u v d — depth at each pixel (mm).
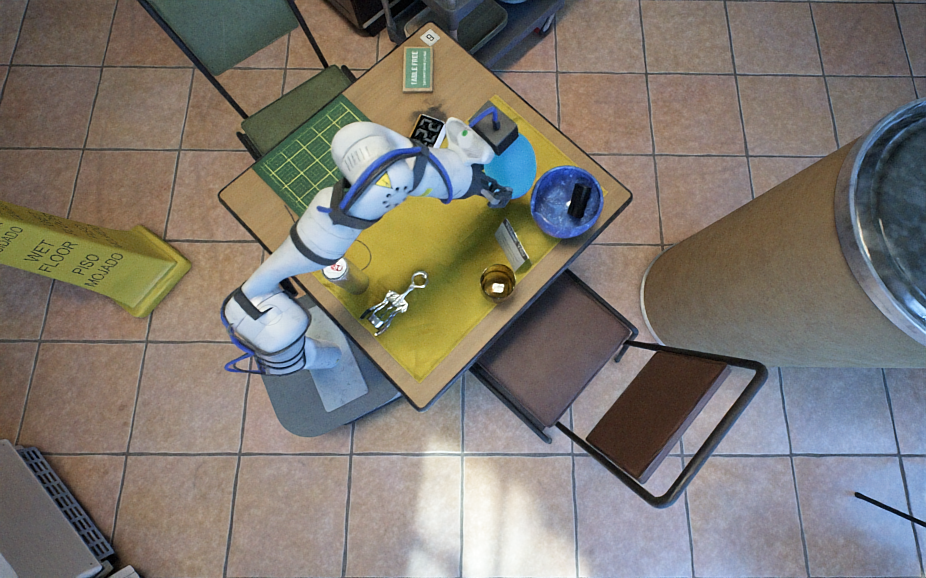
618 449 793
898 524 1427
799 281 829
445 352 820
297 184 889
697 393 742
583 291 1114
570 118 1745
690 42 1834
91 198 1643
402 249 864
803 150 1728
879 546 1412
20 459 1304
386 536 1399
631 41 1831
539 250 867
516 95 946
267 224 872
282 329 537
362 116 926
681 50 1824
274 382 1212
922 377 1535
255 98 1747
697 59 1815
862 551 1408
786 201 884
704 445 645
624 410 871
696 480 1449
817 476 1457
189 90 1753
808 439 1483
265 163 899
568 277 1121
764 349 1058
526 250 867
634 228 1645
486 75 956
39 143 1690
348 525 1406
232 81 1762
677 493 623
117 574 1271
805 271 809
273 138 1193
